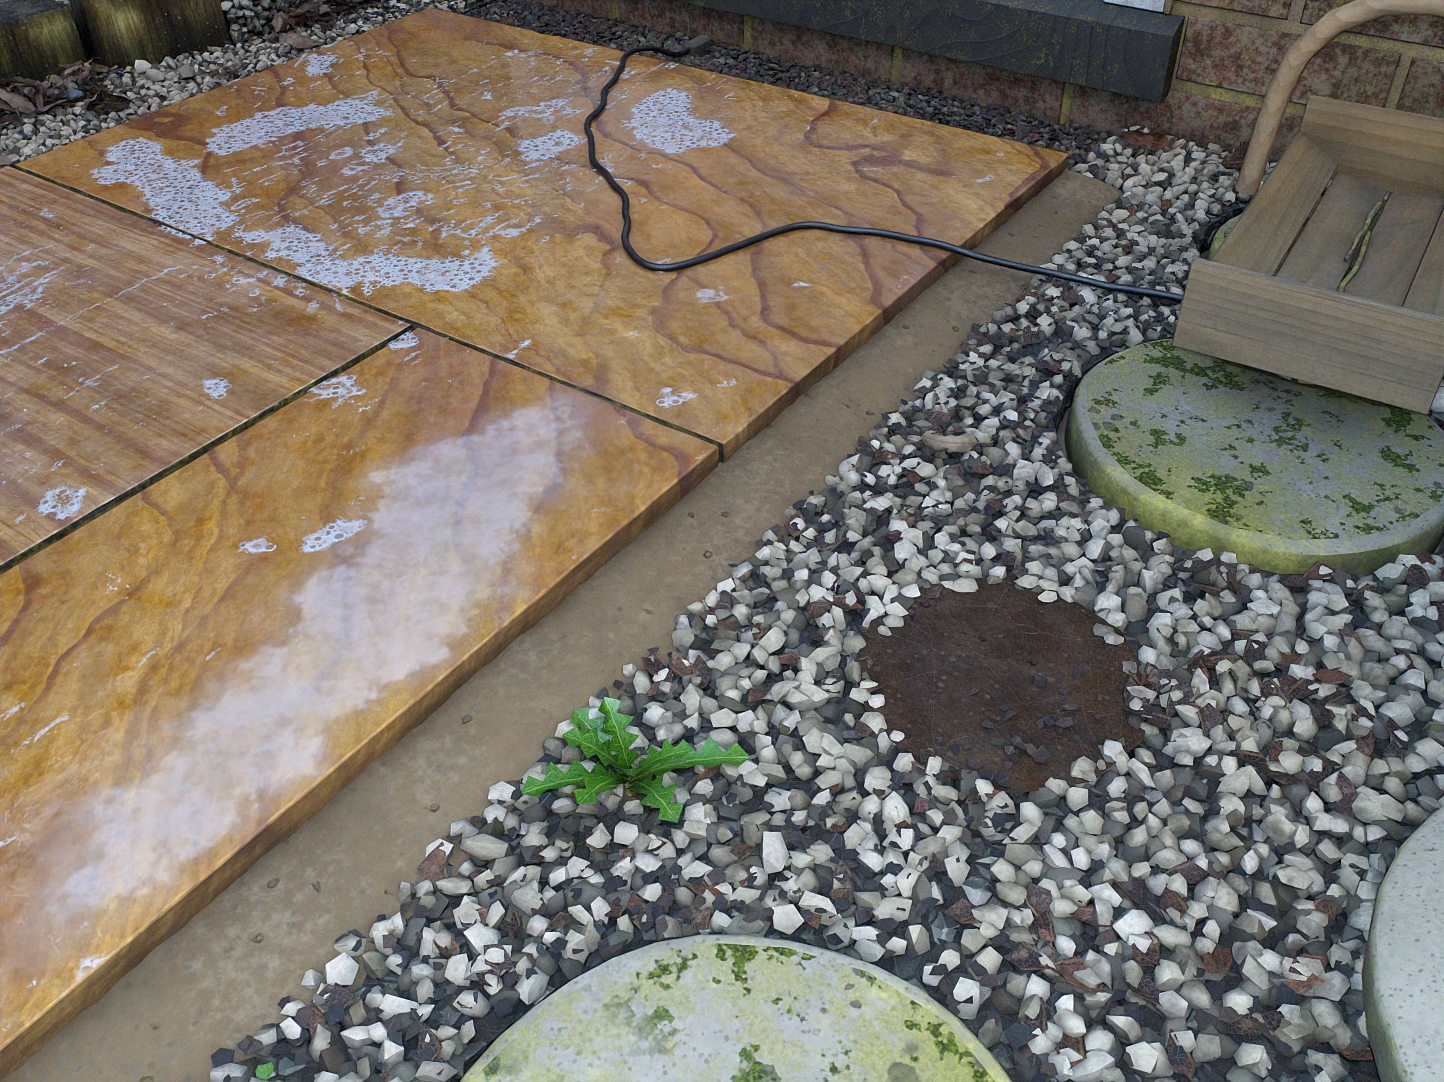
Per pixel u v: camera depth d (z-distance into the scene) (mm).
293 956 599
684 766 655
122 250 1122
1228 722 700
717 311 1016
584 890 627
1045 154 1240
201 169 1259
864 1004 546
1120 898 616
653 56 1574
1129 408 934
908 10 1400
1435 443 891
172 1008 575
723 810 666
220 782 649
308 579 771
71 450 883
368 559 784
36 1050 557
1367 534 814
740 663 748
